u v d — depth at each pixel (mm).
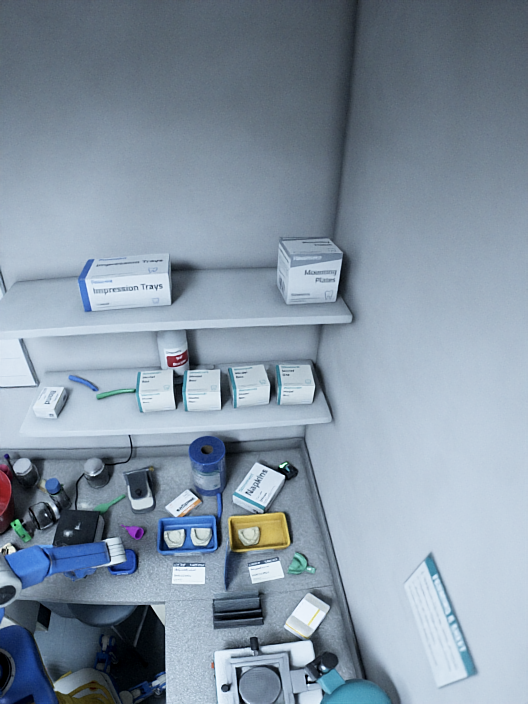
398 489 721
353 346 954
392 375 742
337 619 1031
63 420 1039
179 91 781
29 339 1126
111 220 949
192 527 1274
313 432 1404
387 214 712
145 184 907
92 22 650
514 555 387
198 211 970
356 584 955
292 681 787
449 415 547
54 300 911
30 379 1206
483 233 441
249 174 928
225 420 1075
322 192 978
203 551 1171
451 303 530
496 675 383
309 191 973
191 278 1019
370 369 852
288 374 1129
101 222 947
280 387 1092
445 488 555
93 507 1307
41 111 748
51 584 1051
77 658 1508
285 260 890
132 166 874
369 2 630
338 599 1075
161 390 1053
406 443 689
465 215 473
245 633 993
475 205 449
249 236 1031
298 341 1268
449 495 543
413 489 660
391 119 641
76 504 1308
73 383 1168
